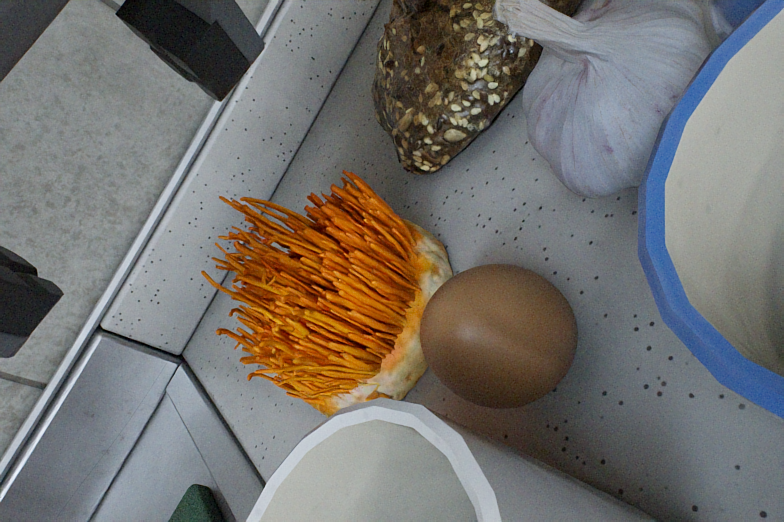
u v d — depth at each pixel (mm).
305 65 406
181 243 397
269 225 285
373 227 256
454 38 270
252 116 398
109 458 409
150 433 408
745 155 109
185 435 375
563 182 206
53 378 386
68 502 404
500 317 172
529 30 179
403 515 154
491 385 177
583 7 274
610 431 188
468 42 267
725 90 102
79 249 380
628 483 178
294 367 222
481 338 170
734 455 163
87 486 407
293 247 253
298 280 248
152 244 389
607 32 185
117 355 394
